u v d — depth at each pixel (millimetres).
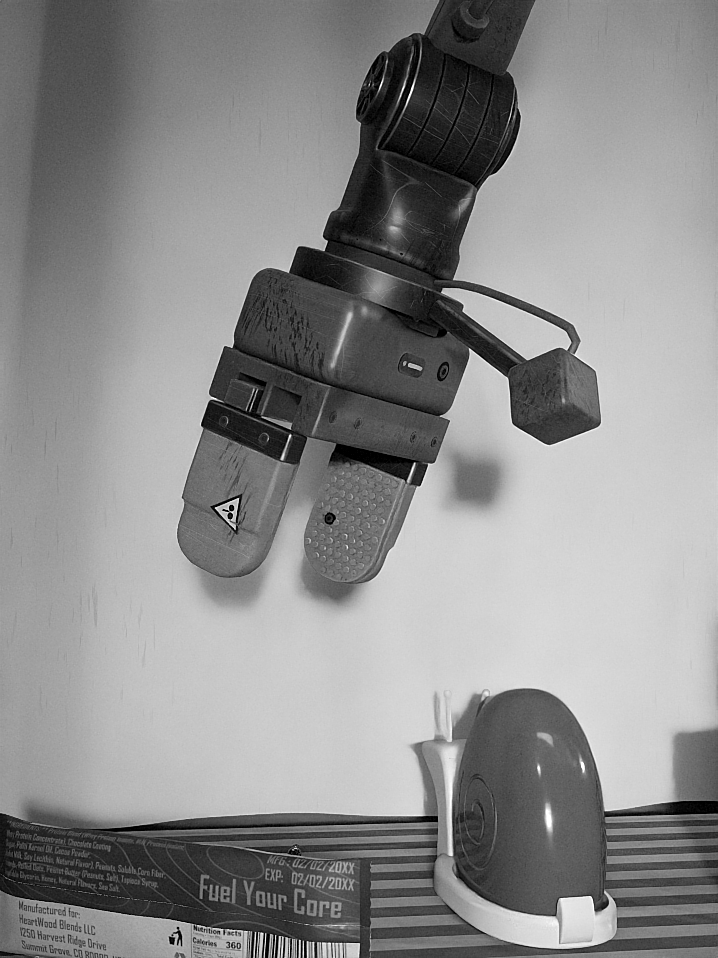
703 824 860
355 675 882
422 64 496
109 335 850
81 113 861
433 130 502
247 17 879
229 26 876
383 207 501
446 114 500
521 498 879
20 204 863
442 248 508
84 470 848
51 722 843
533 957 594
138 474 849
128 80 857
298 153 891
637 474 918
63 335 857
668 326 934
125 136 855
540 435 468
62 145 863
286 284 496
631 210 920
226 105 875
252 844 796
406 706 878
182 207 865
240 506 493
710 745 935
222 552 498
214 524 501
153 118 858
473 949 604
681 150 938
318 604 888
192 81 868
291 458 487
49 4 867
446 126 502
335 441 497
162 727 853
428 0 891
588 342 903
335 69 894
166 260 860
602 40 915
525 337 883
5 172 860
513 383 467
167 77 862
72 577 845
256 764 878
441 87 498
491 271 882
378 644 880
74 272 857
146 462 852
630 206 919
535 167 891
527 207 888
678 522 936
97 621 840
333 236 514
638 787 912
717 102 942
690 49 939
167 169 861
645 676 919
